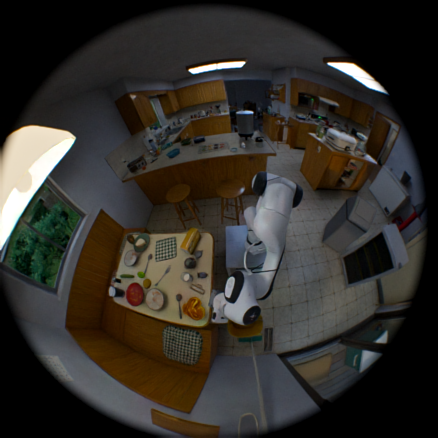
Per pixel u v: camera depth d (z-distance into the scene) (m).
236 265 0.943
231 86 4.416
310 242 1.382
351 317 0.609
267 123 2.950
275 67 1.340
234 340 0.969
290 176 2.159
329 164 1.268
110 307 0.969
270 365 0.560
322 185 1.642
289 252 1.398
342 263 1.042
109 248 1.298
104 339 0.629
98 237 1.144
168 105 2.415
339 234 1.010
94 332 0.650
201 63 1.183
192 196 2.191
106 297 1.046
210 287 0.728
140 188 2.031
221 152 1.325
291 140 2.733
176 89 2.426
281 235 0.333
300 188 0.382
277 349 0.783
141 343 0.731
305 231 1.488
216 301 0.406
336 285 0.950
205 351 0.667
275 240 0.337
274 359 0.644
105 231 1.262
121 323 0.857
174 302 0.705
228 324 0.930
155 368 0.498
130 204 1.781
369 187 1.420
